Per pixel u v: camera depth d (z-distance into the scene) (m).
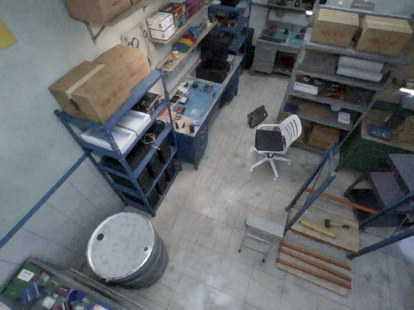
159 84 3.024
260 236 2.908
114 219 2.169
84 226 2.468
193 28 3.198
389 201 2.495
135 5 1.726
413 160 2.374
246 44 4.804
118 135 2.061
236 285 2.560
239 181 3.416
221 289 2.534
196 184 3.378
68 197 2.117
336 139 3.417
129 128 2.055
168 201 3.205
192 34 3.196
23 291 1.672
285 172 3.522
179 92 3.370
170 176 3.220
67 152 1.947
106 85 1.583
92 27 1.794
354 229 2.704
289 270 2.638
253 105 4.503
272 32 4.439
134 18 2.198
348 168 3.577
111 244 2.024
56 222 2.073
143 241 2.044
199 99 3.276
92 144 2.025
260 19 4.801
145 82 2.009
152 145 2.516
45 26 1.470
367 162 3.138
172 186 3.354
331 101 2.928
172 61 2.855
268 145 3.158
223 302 2.457
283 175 3.488
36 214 1.846
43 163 1.762
